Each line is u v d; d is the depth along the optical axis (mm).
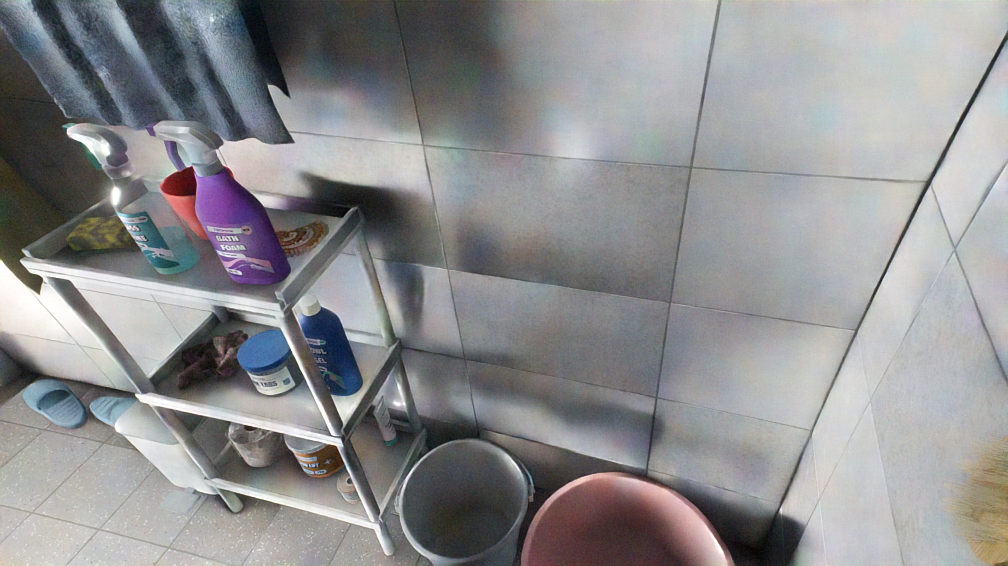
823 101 688
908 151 698
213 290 883
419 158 917
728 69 694
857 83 667
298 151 987
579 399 1196
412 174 942
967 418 548
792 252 824
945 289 626
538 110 800
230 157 1047
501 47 759
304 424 1124
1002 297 524
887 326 764
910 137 688
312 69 873
